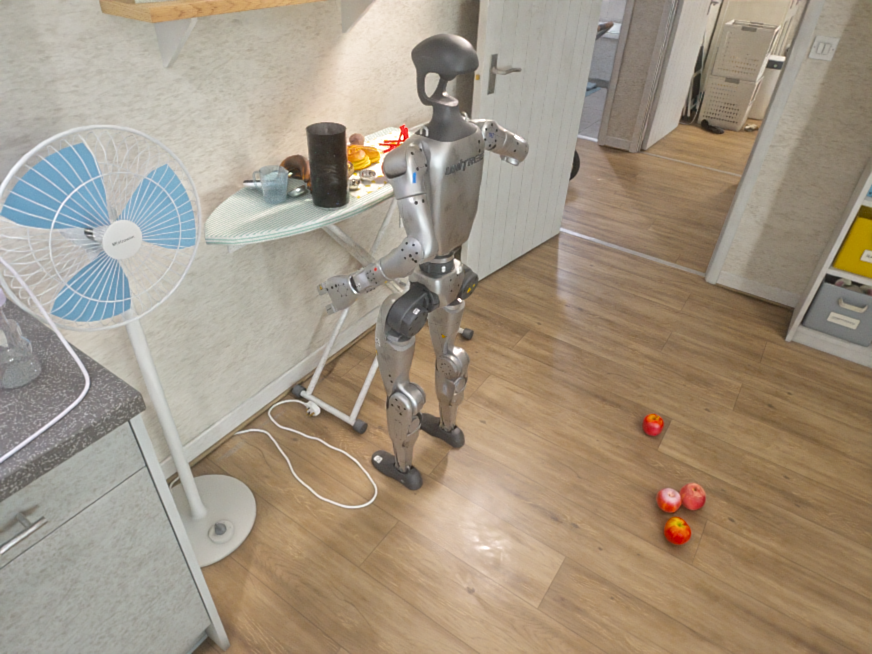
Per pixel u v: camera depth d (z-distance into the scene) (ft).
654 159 14.548
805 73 7.617
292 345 6.998
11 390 2.849
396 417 5.519
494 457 6.444
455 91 7.945
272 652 4.675
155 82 4.390
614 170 13.803
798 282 8.933
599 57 19.812
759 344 8.351
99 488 3.025
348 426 6.739
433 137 4.029
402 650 4.729
